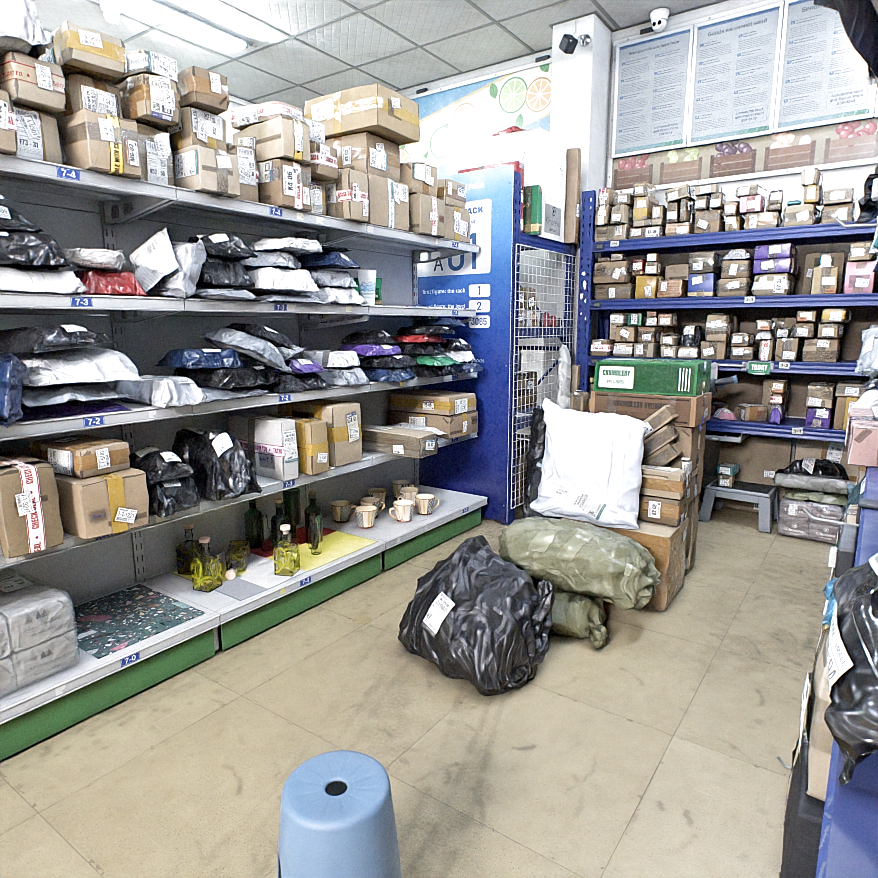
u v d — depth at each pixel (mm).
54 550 1806
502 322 3519
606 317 4319
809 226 3228
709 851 1414
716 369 3557
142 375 2186
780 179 3667
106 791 1599
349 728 1847
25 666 1743
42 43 1605
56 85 1693
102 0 3666
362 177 2621
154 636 2050
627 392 2869
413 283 3729
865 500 706
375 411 3575
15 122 1586
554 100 4062
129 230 2323
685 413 2733
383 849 1091
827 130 3493
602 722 1873
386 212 2819
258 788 1609
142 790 1602
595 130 4031
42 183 1924
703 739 1796
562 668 2167
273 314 2909
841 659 303
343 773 1164
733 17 3647
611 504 2595
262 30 4057
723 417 3659
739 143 3750
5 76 1633
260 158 2341
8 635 1697
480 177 3464
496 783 1625
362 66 4626
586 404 3116
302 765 1178
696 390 2709
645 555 2392
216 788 1609
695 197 3685
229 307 2203
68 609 1827
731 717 1896
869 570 338
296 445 2496
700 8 3774
